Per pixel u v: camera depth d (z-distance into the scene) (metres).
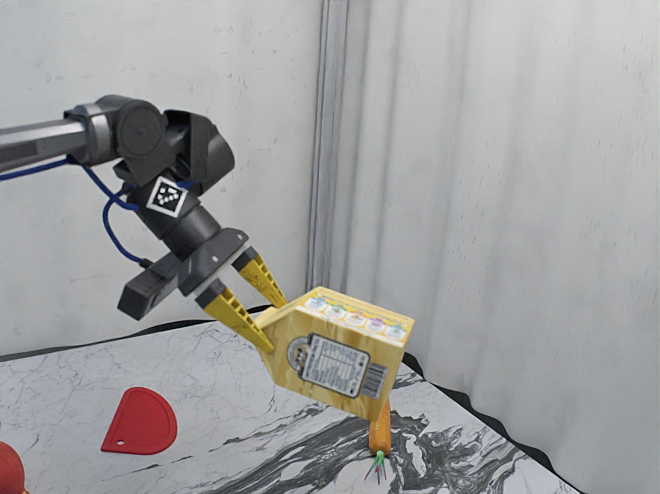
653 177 0.595
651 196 0.600
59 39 0.817
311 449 0.786
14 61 0.798
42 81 0.827
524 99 0.743
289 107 1.064
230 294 0.556
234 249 0.600
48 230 0.904
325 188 1.104
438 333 0.927
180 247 0.571
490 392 0.864
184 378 0.921
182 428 0.805
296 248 1.167
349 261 1.118
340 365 0.550
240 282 1.122
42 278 0.923
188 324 2.018
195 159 0.571
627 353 0.647
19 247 0.889
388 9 0.941
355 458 0.774
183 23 0.916
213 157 0.595
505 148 0.795
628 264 0.637
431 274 0.954
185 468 0.730
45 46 0.812
